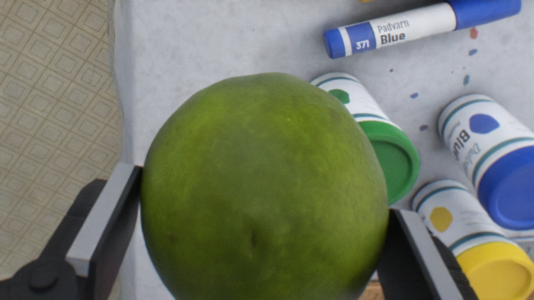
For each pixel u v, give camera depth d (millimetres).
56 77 1124
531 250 394
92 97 1154
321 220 96
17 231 1321
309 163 100
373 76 314
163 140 116
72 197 1283
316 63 307
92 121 1183
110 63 1118
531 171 260
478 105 310
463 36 306
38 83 1127
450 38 306
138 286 385
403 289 106
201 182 101
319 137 105
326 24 295
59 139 1200
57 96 1146
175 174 105
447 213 328
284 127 104
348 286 99
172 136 114
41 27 1067
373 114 260
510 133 279
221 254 95
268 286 94
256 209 95
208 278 96
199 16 287
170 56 297
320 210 97
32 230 1323
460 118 310
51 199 1281
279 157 100
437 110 330
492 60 315
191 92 310
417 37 281
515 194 266
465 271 290
